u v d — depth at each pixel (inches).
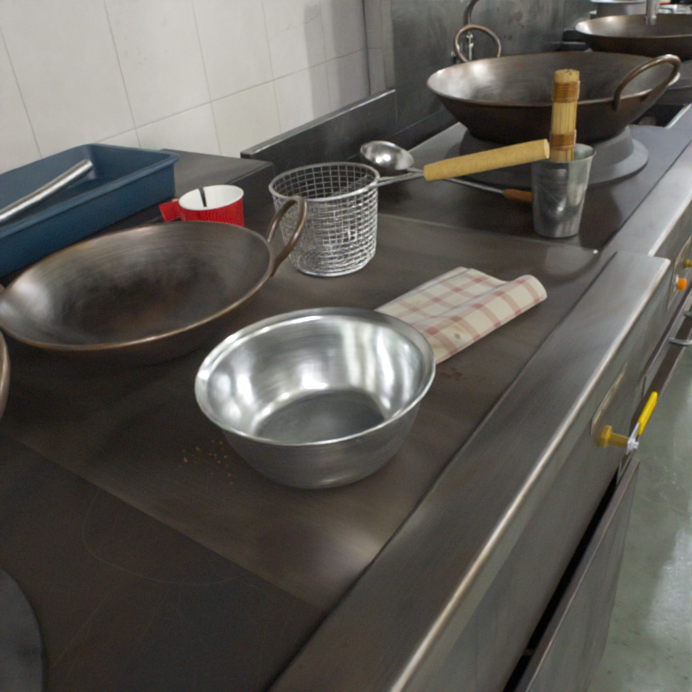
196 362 30.40
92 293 33.80
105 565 20.98
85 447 26.00
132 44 48.10
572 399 25.01
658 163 51.08
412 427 25.25
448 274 34.90
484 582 19.77
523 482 21.73
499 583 23.90
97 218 37.37
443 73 55.74
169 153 41.23
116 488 23.90
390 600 18.44
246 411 25.64
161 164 39.56
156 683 17.49
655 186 46.08
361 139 60.40
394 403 25.72
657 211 42.46
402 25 61.35
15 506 23.57
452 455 23.77
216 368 24.40
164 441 25.88
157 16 49.20
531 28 84.36
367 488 22.79
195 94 53.80
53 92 44.19
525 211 45.53
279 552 20.81
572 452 28.40
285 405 26.81
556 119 38.66
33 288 31.76
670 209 42.54
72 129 45.94
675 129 57.77
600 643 45.75
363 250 35.90
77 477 24.57
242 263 33.38
